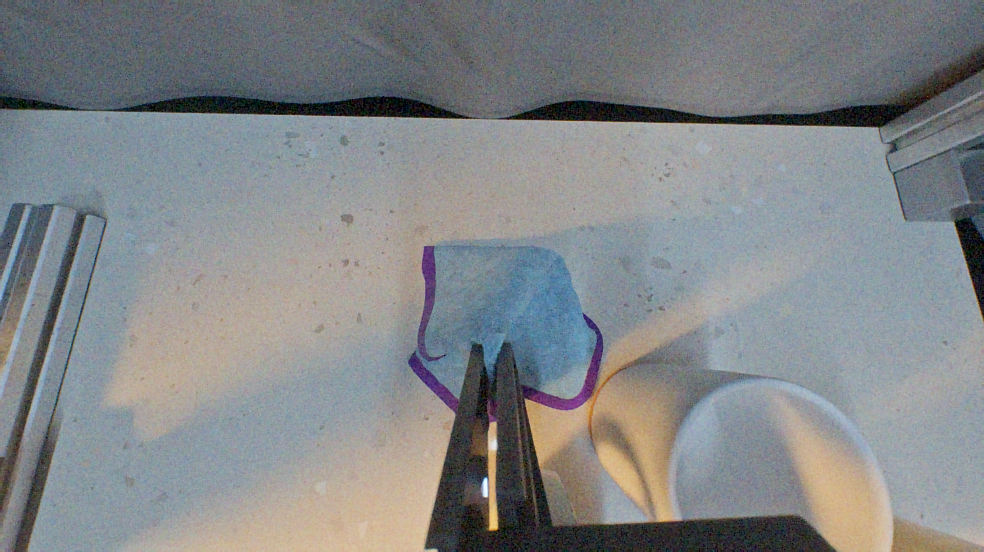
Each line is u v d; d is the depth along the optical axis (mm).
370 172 264
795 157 272
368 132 272
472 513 61
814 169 270
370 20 213
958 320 246
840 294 249
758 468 176
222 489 215
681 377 157
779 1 190
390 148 269
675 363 236
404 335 238
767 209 262
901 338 242
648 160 270
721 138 275
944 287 251
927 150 247
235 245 250
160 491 214
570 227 257
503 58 219
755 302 246
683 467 207
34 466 213
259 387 229
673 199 263
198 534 210
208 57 238
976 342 242
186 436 222
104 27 215
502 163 267
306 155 266
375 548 209
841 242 257
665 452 128
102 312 238
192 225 253
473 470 67
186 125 270
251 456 220
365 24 216
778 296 248
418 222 256
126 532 209
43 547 207
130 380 228
